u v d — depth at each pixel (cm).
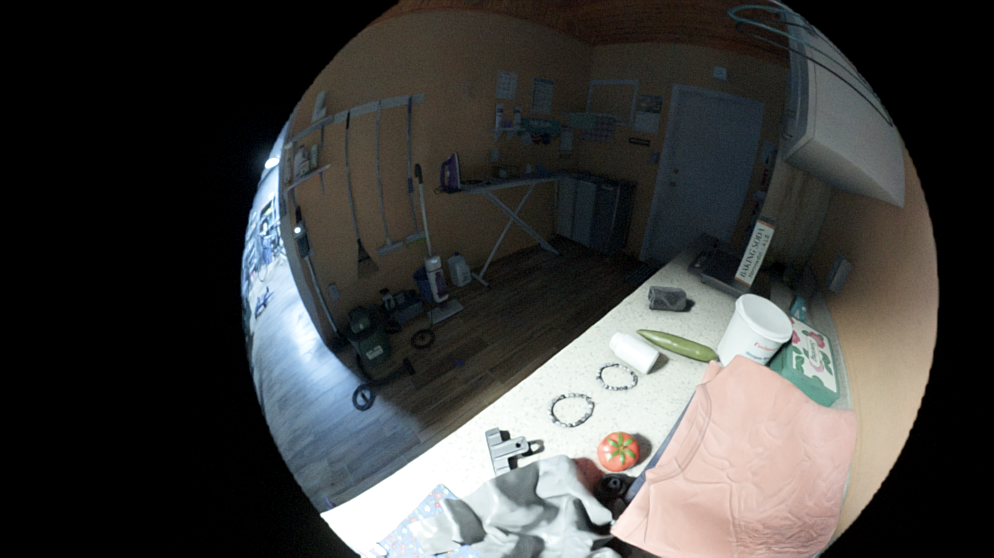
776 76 106.1
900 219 16.6
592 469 27.8
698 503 17.5
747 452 22.6
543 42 147.4
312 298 97.2
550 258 266.3
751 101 137.4
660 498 18.3
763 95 127.2
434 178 156.5
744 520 14.3
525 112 188.4
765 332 35.8
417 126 120.7
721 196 215.8
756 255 63.1
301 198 64.2
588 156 270.0
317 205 80.4
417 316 166.2
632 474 27.5
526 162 223.0
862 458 12.0
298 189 58.2
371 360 115.0
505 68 143.3
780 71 99.5
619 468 25.7
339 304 122.4
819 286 68.8
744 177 178.3
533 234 256.8
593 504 19.0
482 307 187.2
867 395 20.7
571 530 16.1
